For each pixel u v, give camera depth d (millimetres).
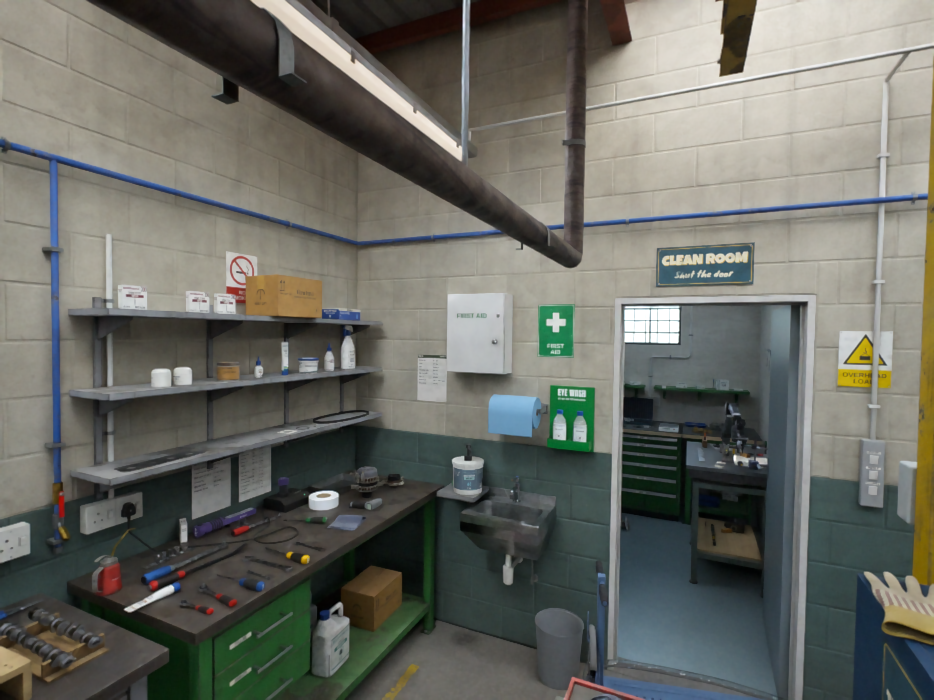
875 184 2144
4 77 1618
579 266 2699
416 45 3105
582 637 2738
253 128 2534
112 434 1925
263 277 2359
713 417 5201
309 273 2933
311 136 2918
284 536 2239
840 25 2184
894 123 2112
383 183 3233
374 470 2780
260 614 1791
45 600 1687
